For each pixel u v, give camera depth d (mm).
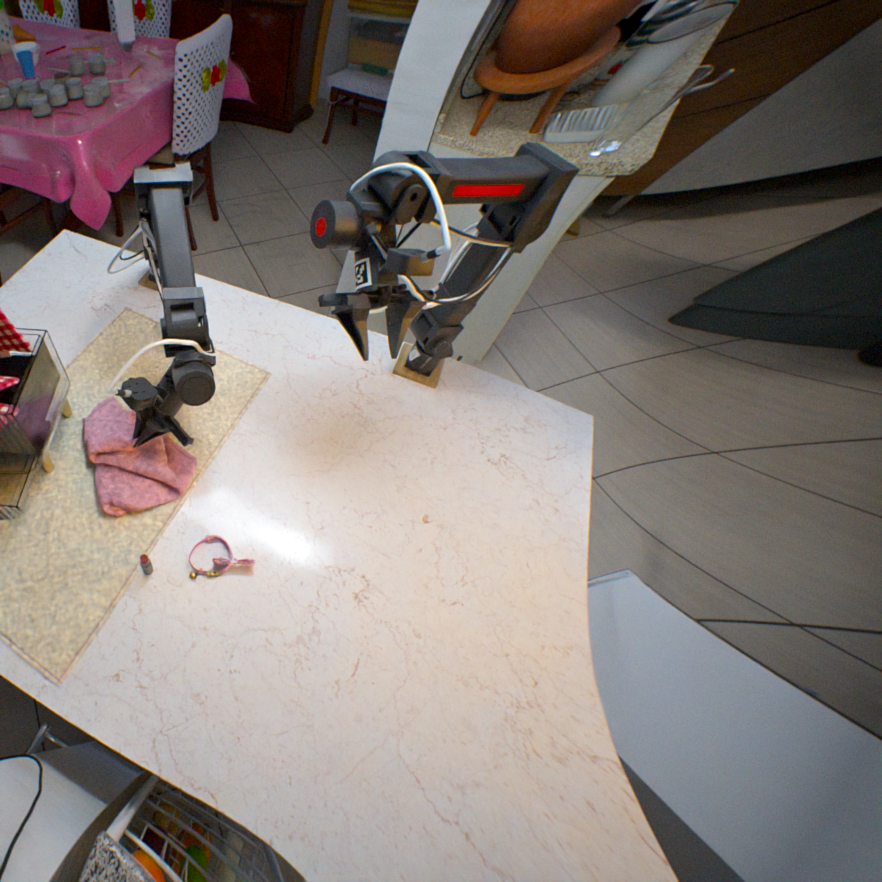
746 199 2453
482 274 729
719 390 1823
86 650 691
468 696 633
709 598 1406
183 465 843
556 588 711
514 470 834
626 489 1588
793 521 1545
